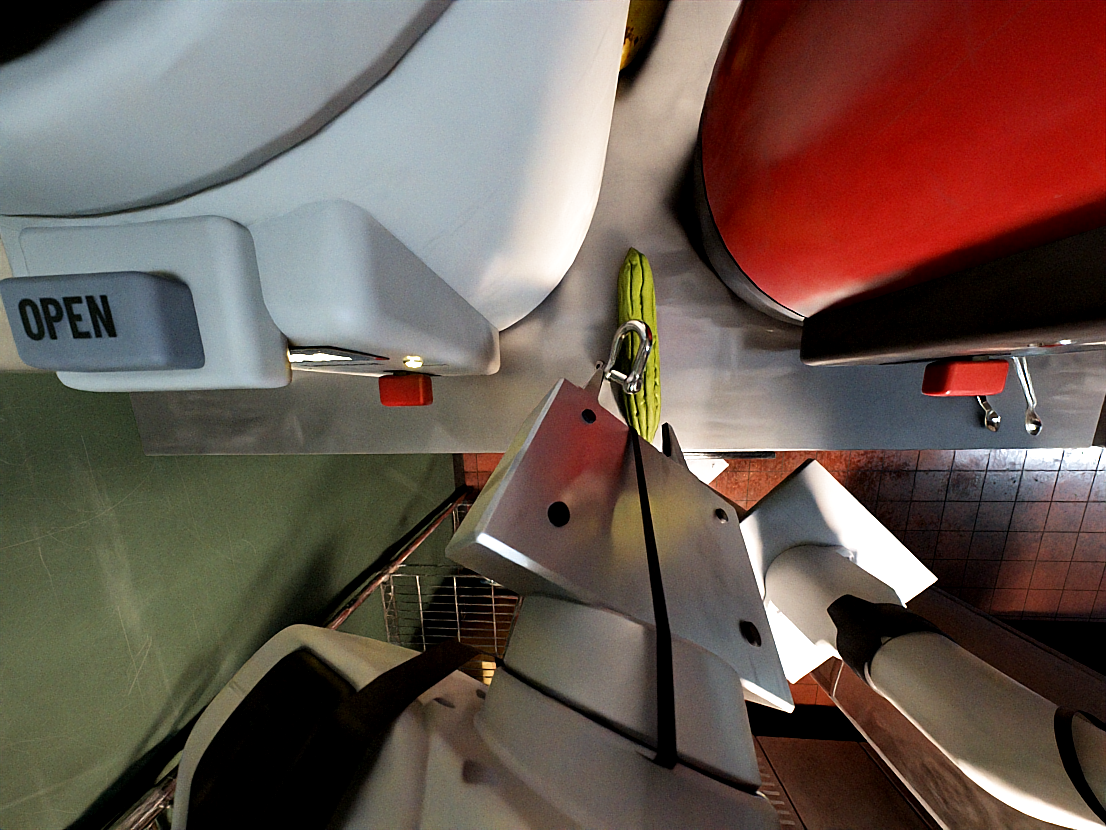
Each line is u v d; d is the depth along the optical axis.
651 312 0.197
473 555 0.057
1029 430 0.202
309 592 0.468
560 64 0.067
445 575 0.607
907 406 0.226
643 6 0.177
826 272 0.138
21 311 0.052
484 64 0.054
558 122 0.080
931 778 0.680
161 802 0.272
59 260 0.058
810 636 0.365
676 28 0.198
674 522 0.083
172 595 0.308
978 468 1.031
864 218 0.110
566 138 0.089
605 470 0.077
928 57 0.075
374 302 0.069
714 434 0.239
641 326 0.177
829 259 0.132
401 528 0.725
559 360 0.238
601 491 0.071
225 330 0.058
